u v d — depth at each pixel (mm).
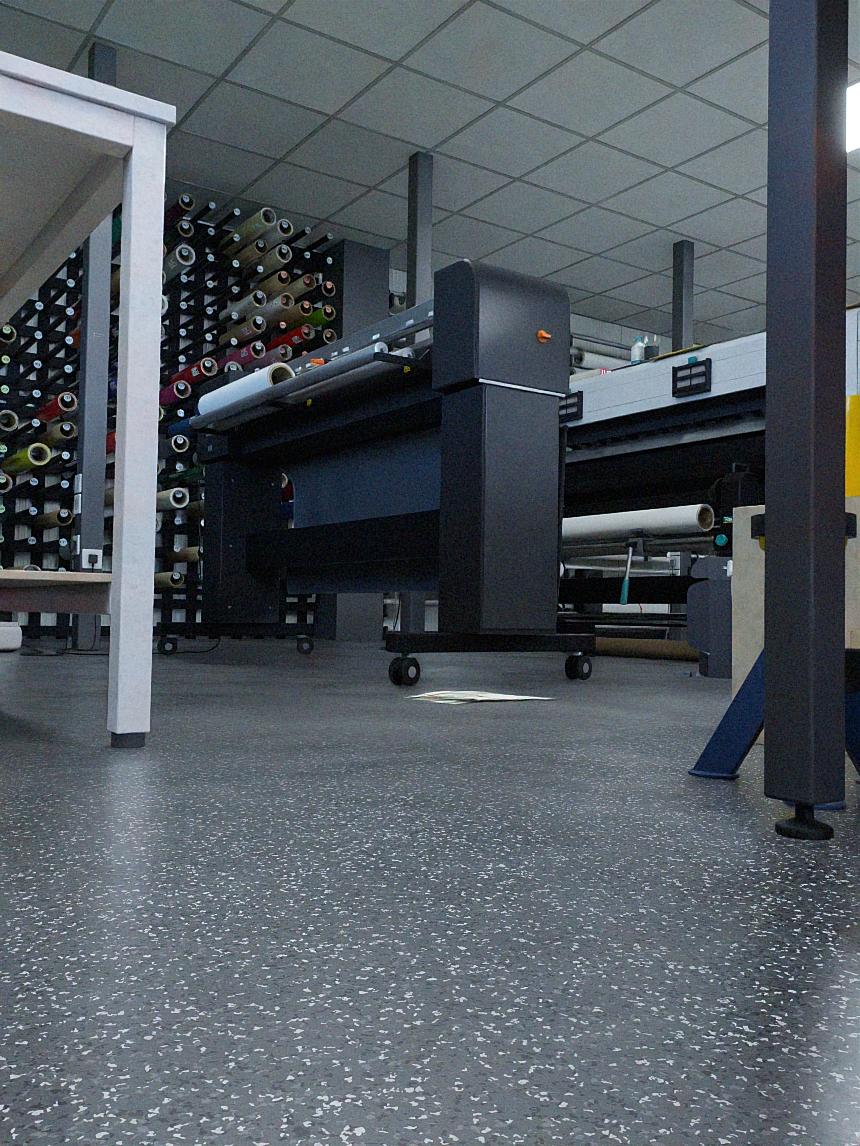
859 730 1135
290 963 531
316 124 5124
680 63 4509
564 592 4996
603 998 490
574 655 2918
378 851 782
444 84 4709
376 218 6321
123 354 1361
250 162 5571
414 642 2574
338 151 5418
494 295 2657
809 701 846
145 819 886
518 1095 390
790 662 863
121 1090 389
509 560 2669
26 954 539
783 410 878
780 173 890
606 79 4651
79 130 1316
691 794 1060
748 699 1162
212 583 4120
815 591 850
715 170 5570
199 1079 399
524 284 2727
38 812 910
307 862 744
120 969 518
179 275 6285
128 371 1345
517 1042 438
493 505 2642
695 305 7970
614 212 6157
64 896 647
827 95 874
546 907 640
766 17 4154
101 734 1477
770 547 884
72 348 5903
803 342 864
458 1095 389
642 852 795
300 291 6191
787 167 884
